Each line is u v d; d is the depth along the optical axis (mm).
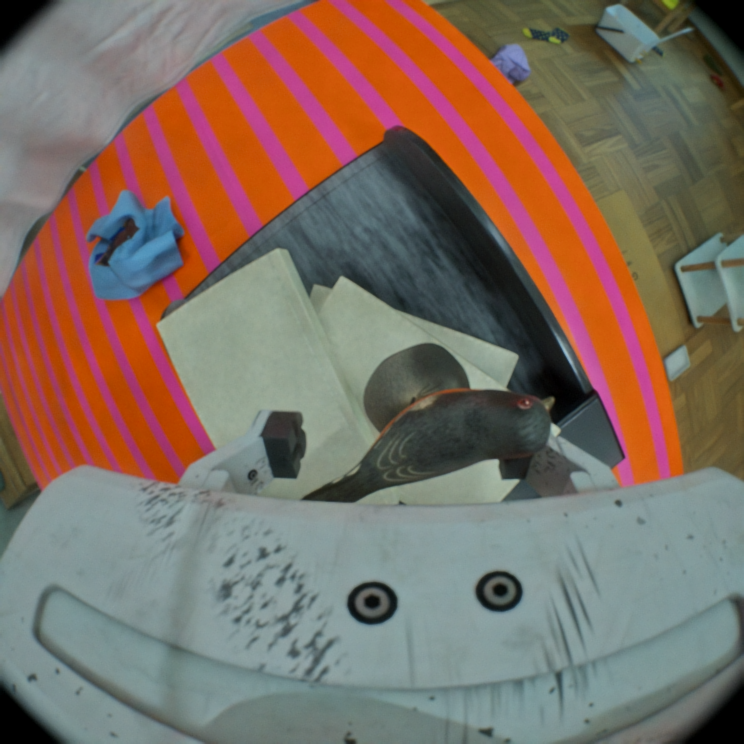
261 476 104
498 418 80
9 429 756
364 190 281
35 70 116
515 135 266
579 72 847
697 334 954
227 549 56
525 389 292
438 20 247
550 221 276
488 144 270
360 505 68
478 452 88
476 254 277
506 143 268
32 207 283
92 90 212
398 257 287
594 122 885
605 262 275
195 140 293
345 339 216
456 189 216
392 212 282
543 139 263
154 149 298
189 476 83
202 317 203
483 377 210
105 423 353
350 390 214
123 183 307
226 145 292
